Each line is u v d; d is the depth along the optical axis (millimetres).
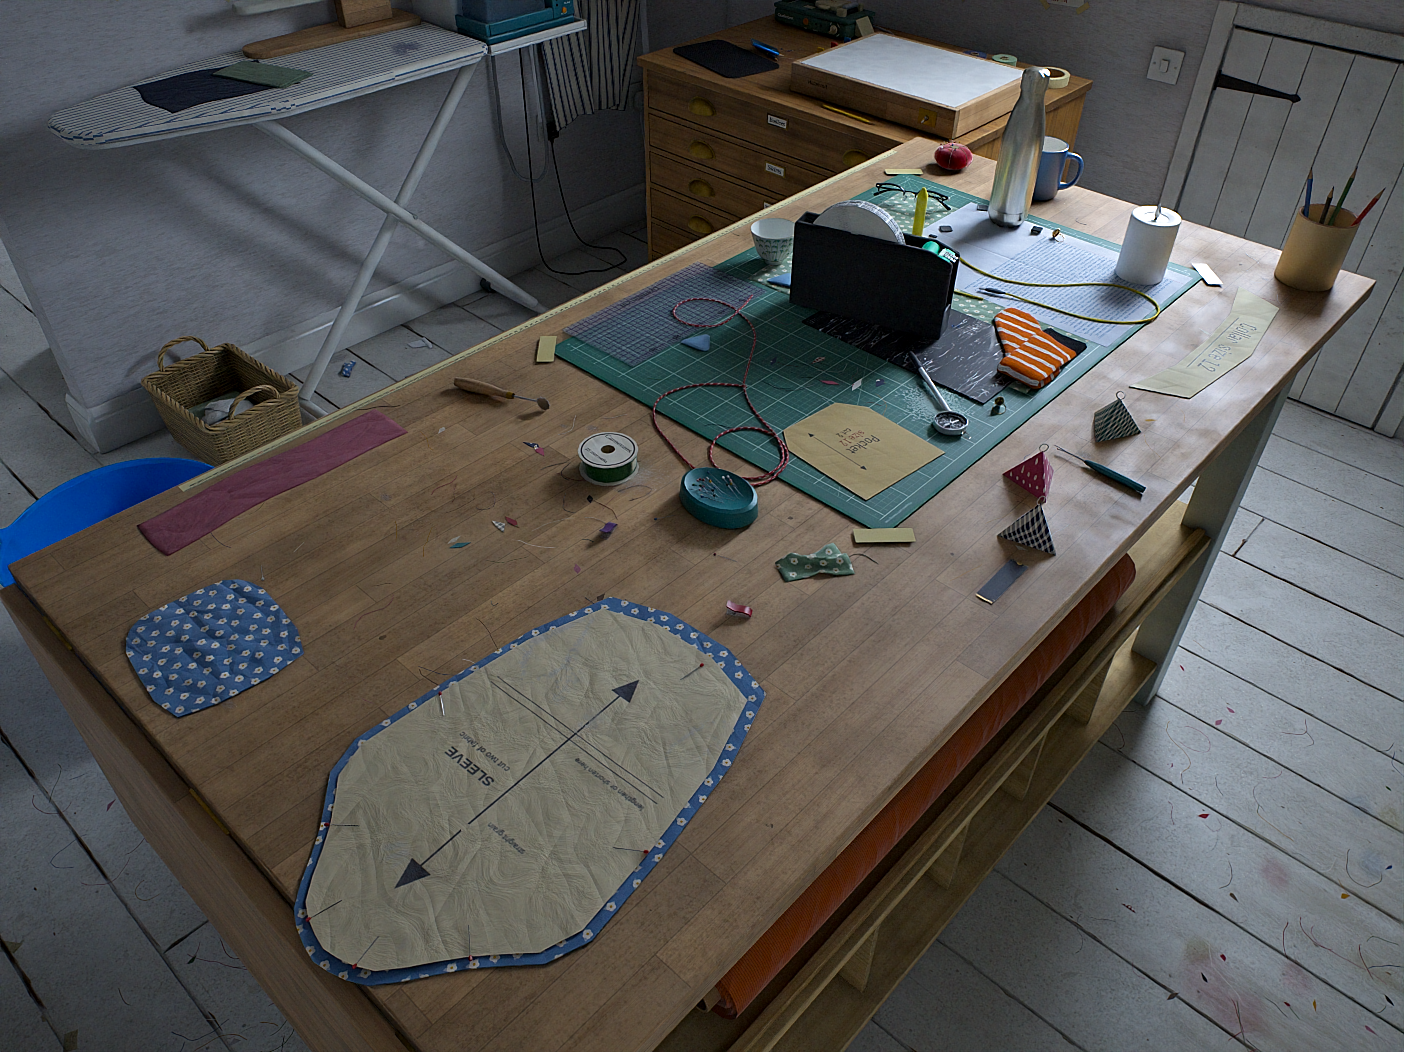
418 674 1083
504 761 997
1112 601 1735
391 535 1244
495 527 1256
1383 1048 1719
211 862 989
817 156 2757
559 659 1093
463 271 3501
